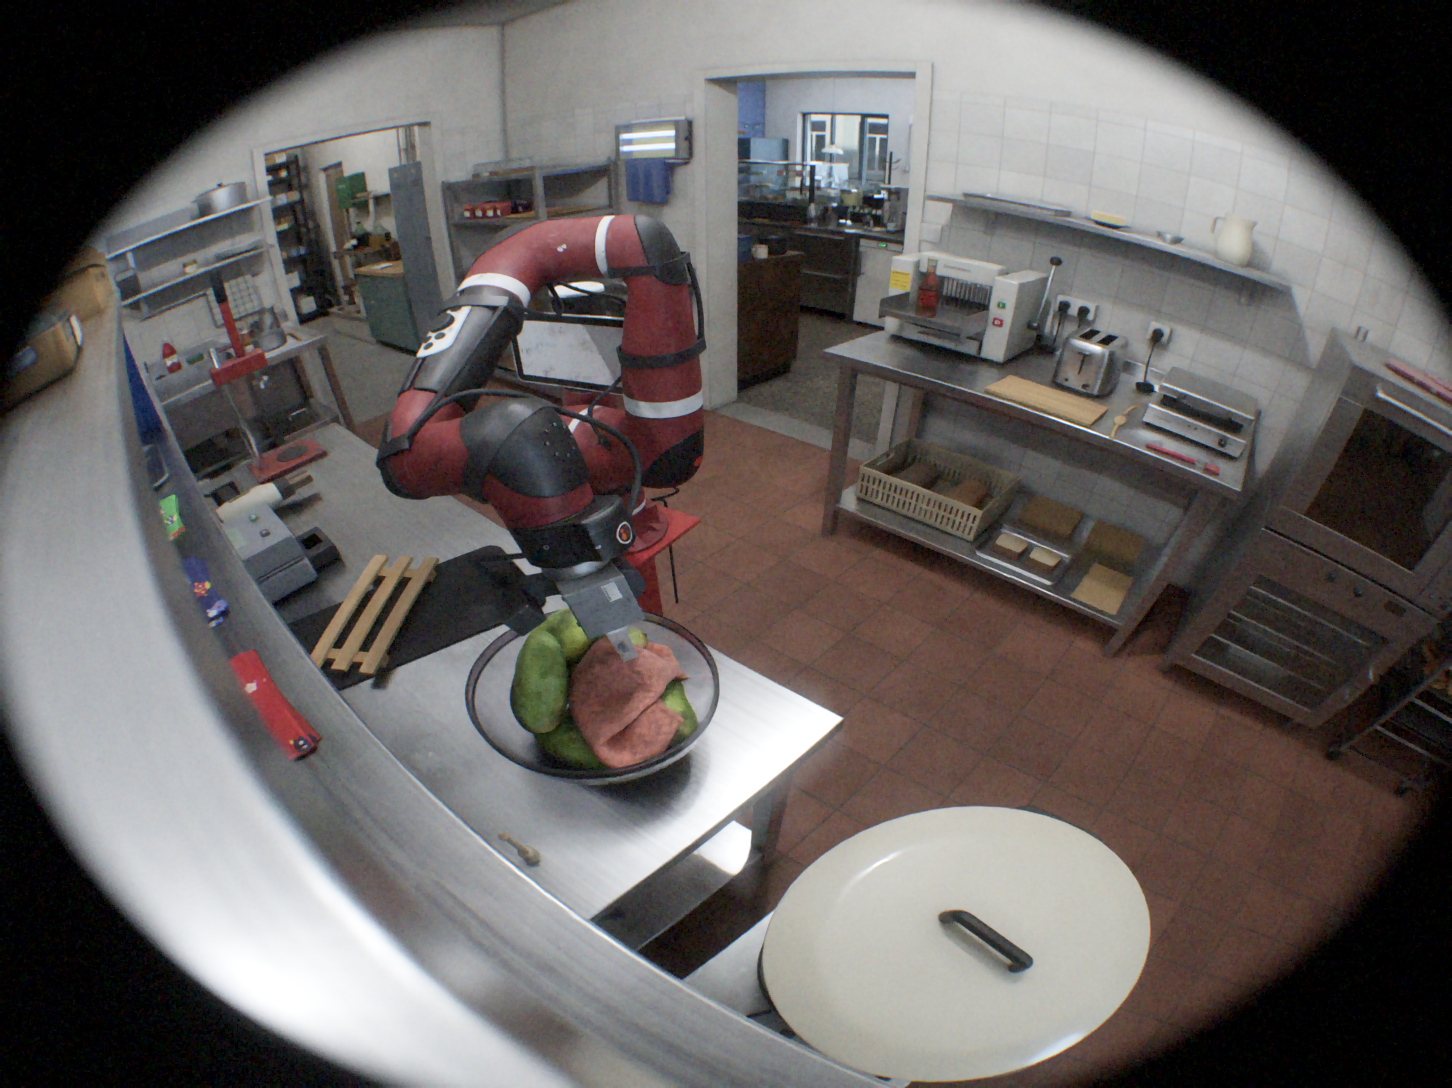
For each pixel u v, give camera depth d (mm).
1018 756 1673
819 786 1622
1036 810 653
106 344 236
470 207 2818
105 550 76
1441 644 1310
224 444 2414
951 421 2486
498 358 664
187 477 635
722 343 3085
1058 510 2245
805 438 3097
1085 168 1437
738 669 916
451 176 2725
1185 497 2006
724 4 1516
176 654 60
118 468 100
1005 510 2350
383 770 341
